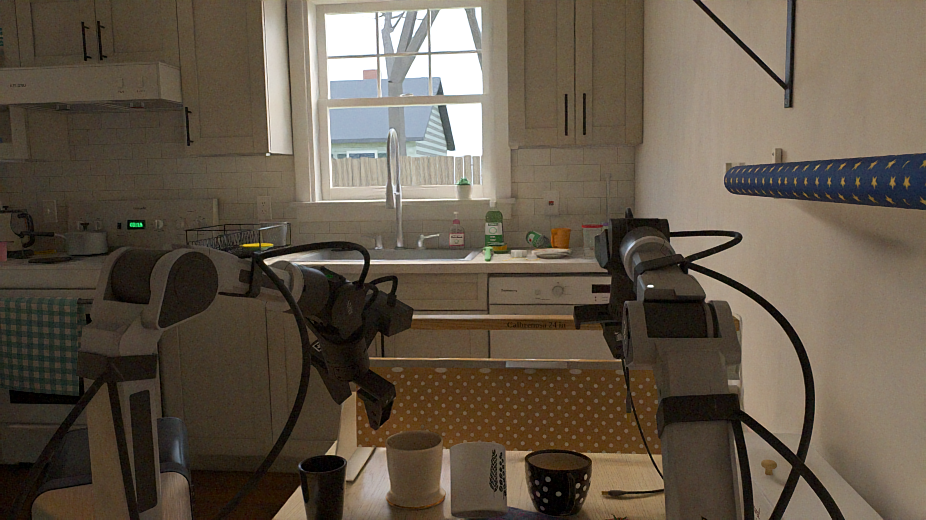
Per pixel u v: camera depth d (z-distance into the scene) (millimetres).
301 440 3000
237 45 3152
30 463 3212
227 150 3205
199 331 3002
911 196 584
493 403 1194
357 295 888
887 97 831
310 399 2979
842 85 958
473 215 3403
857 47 911
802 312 1116
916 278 768
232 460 3132
